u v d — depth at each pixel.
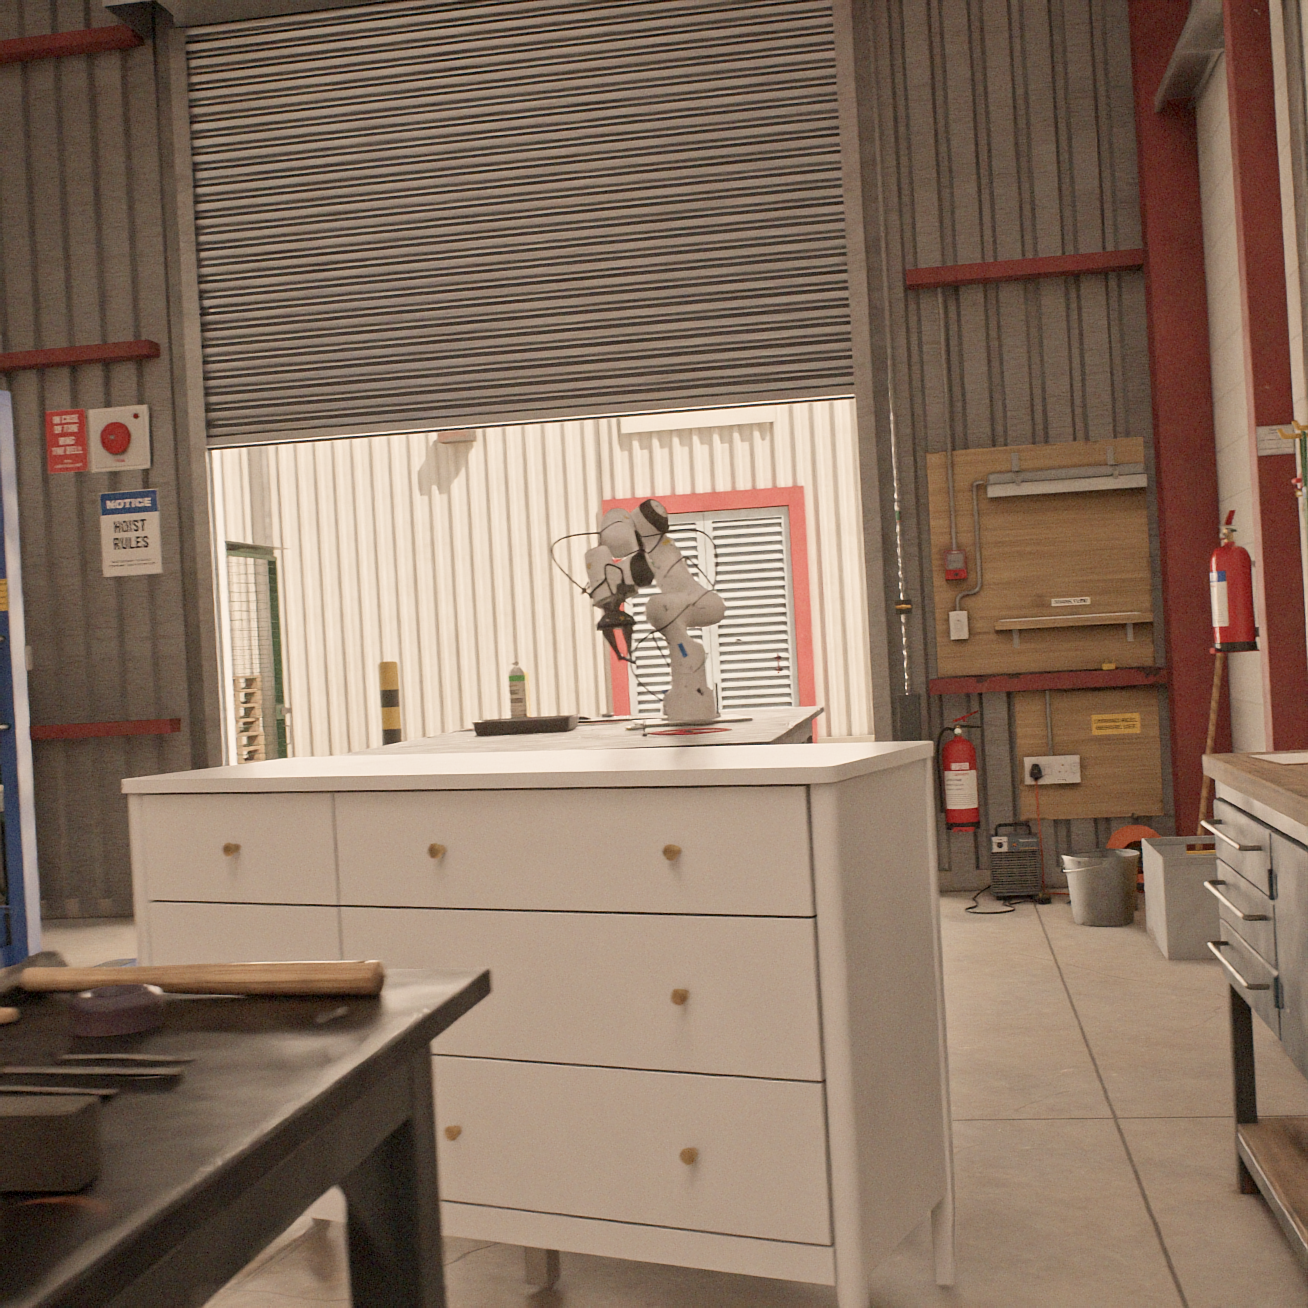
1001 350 7.294
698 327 7.433
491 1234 2.761
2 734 5.357
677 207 7.437
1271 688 5.162
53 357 7.880
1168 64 6.866
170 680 7.929
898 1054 2.686
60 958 1.369
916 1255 3.051
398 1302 1.268
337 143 7.692
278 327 7.747
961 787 7.161
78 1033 1.176
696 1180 2.588
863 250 7.276
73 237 8.028
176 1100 0.982
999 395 7.321
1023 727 7.263
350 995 1.269
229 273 7.799
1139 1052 4.404
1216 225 6.543
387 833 2.836
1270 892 2.712
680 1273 3.029
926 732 7.351
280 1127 0.917
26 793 5.389
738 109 7.410
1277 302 5.148
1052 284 7.243
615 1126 2.650
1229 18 5.171
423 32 7.619
